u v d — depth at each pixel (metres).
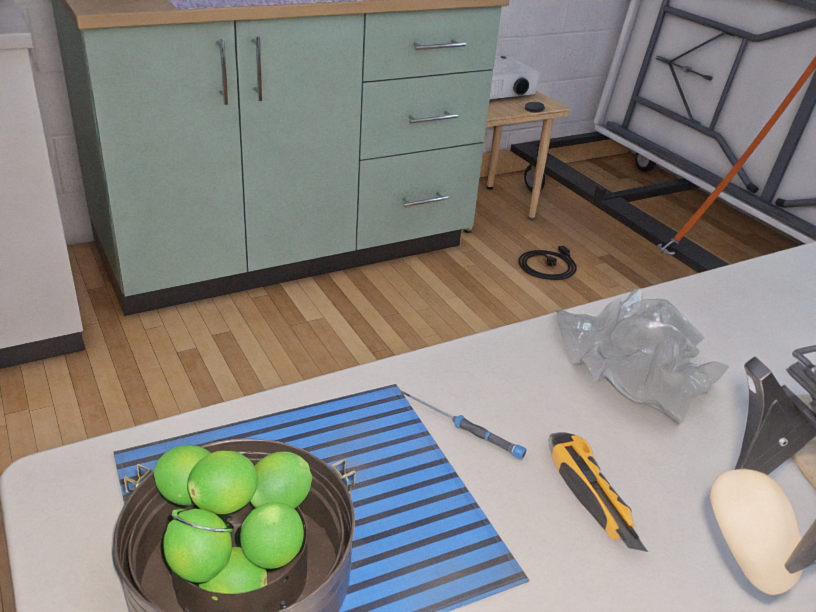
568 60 3.299
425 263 2.732
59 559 0.744
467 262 2.758
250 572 0.683
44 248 1.917
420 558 0.770
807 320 1.196
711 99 2.939
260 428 0.909
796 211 2.690
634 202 3.278
